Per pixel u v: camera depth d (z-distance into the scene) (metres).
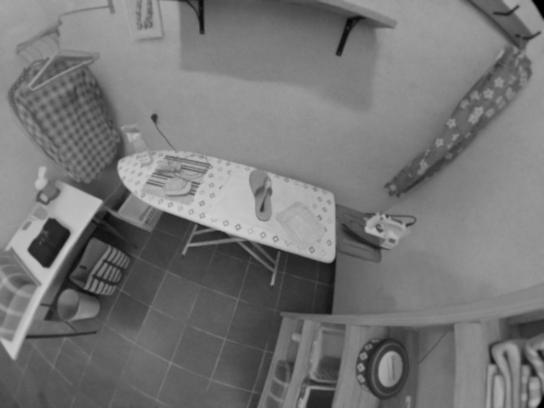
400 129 0.513
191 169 0.757
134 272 1.302
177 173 0.740
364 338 0.425
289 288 1.306
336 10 0.268
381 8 0.244
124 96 0.829
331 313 1.122
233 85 0.648
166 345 1.017
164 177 0.723
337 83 0.499
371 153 0.662
